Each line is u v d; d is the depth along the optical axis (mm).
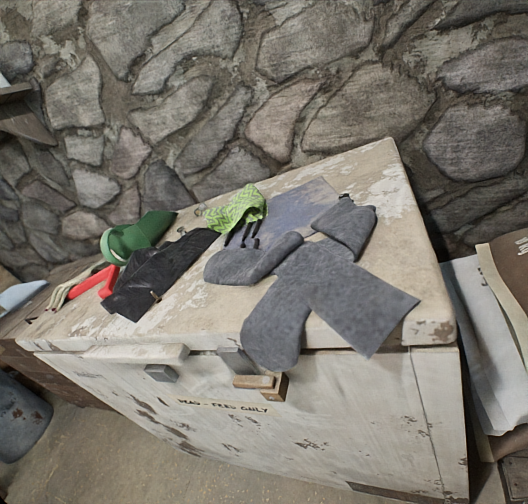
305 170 763
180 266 585
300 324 324
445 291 279
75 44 863
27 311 1242
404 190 459
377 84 704
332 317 307
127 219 1297
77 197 1321
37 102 1021
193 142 959
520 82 634
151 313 503
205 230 686
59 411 1758
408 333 284
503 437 652
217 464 1066
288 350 339
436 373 320
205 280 504
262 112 828
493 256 680
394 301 285
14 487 1395
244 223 643
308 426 538
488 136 712
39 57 922
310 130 826
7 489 1399
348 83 729
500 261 646
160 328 451
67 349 628
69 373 779
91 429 1507
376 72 688
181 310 466
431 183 849
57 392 1556
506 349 565
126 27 774
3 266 2030
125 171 1111
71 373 772
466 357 633
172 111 896
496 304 621
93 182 1191
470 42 625
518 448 630
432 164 807
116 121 1005
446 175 816
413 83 690
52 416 1744
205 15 716
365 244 392
